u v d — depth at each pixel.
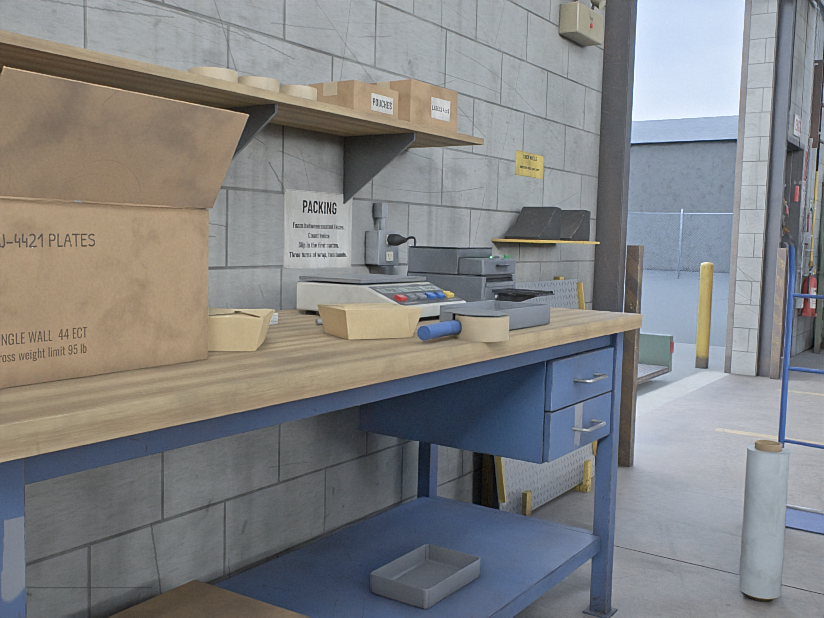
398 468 2.889
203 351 1.371
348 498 2.669
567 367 2.191
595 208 4.154
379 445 2.788
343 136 2.529
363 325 1.694
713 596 2.692
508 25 3.312
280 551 2.422
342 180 2.539
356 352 1.509
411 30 2.779
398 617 1.945
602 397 2.409
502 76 3.300
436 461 2.880
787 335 3.333
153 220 1.268
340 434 2.614
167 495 2.069
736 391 6.513
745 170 7.257
